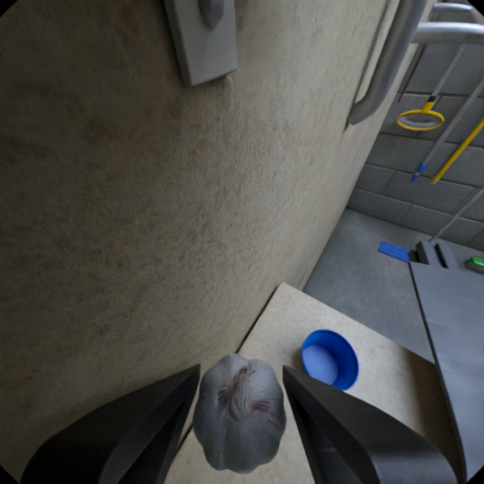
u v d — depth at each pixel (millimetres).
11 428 59
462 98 996
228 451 91
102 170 51
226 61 64
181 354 137
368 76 288
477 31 273
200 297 126
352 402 74
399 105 1130
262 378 106
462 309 255
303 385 90
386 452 51
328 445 83
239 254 151
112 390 91
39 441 70
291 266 416
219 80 70
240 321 239
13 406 57
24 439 64
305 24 101
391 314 1136
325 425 71
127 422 61
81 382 74
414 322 1103
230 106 80
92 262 59
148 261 77
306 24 102
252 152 108
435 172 1236
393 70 235
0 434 57
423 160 1229
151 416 68
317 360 264
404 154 1261
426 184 1300
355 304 1184
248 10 69
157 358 112
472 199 1058
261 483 202
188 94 62
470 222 1307
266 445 92
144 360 102
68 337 62
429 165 1229
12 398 56
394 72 238
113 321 74
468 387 206
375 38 231
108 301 69
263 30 79
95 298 64
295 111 132
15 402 57
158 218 73
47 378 62
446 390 205
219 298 153
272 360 269
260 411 96
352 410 69
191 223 90
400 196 1433
